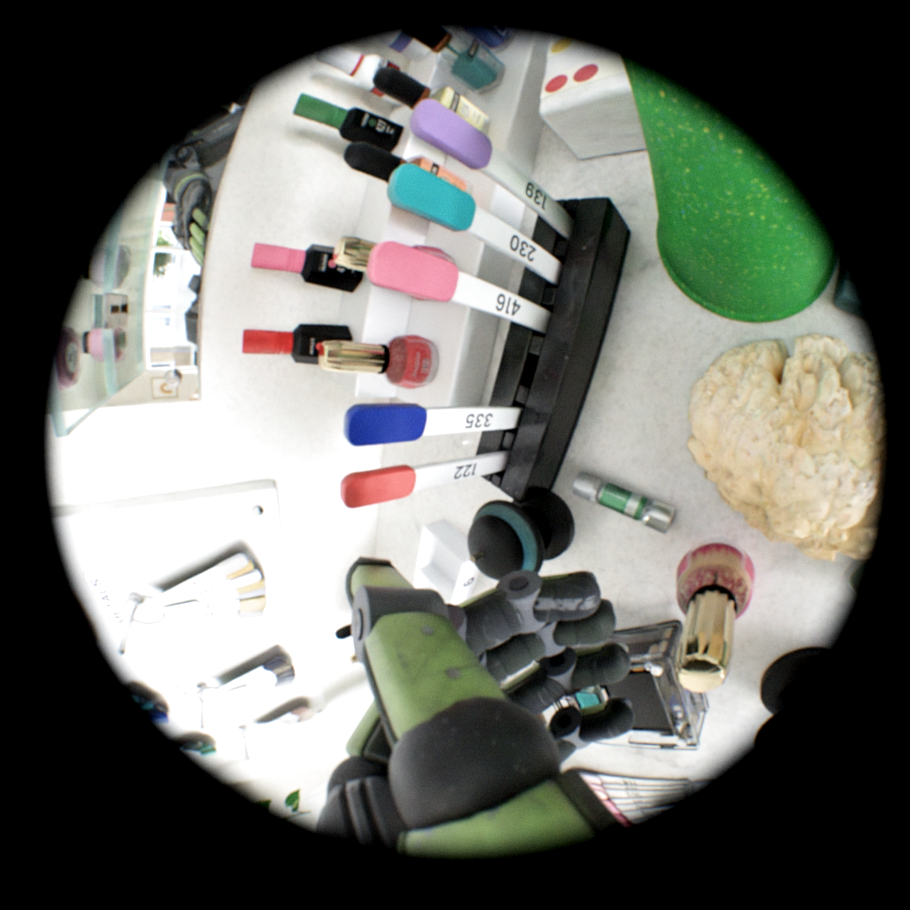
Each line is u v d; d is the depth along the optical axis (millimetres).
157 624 165
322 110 107
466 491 222
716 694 89
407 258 71
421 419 100
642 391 124
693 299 97
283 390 220
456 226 75
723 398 64
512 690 75
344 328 202
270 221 155
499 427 135
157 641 165
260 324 186
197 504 179
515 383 139
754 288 64
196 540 185
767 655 74
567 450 155
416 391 206
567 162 127
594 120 84
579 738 60
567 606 68
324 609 343
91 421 111
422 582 255
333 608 354
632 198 107
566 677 73
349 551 338
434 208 68
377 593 51
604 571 144
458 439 223
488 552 133
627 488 134
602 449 142
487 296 97
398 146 148
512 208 149
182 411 165
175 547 171
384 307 190
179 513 169
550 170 136
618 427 135
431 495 255
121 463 136
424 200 65
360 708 536
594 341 126
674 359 111
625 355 128
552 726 67
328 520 301
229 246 144
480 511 154
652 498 124
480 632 67
